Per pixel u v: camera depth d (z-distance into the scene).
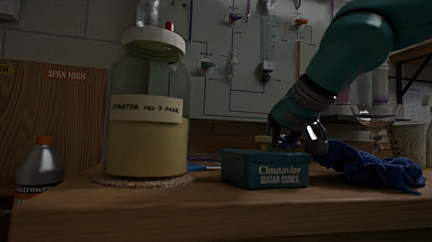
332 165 0.372
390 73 0.957
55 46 0.677
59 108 0.652
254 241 0.234
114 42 0.716
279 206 0.223
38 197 0.201
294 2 0.744
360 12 0.261
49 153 0.529
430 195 0.276
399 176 0.289
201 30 0.667
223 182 0.305
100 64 0.702
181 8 0.657
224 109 0.668
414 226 0.258
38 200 0.192
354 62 0.279
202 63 0.632
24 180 0.495
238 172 0.277
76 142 0.656
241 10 0.699
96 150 0.667
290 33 0.733
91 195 0.214
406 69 0.978
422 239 0.283
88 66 0.694
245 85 0.687
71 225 0.182
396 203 0.255
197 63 0.658
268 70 0.684
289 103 0.342
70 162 0.649
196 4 0.668
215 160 0.575
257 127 0.807
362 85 0.785
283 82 0.717
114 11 0.721
